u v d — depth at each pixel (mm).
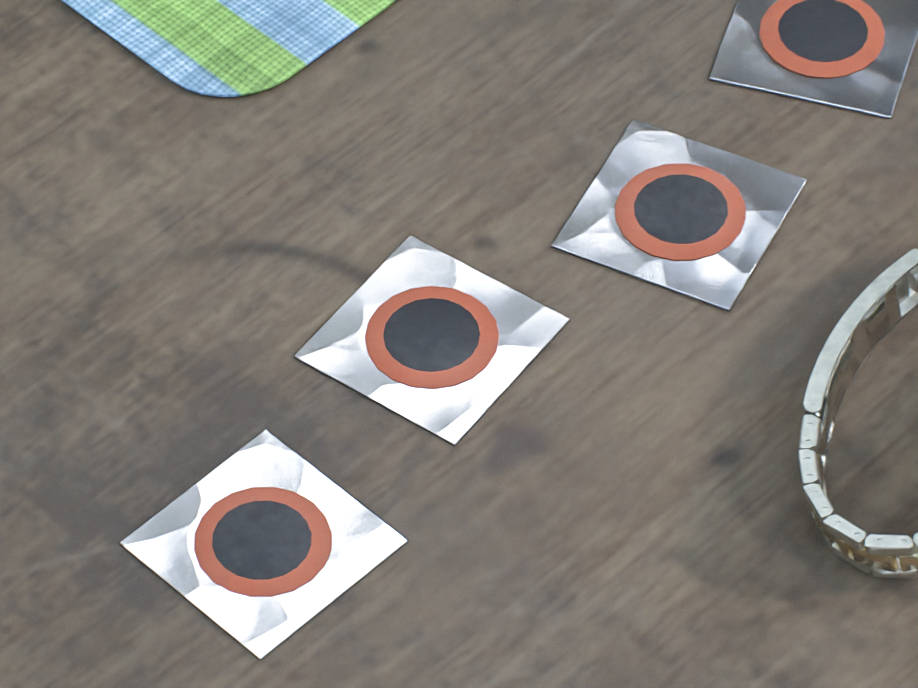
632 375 398
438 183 416
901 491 387
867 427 392
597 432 394
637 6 432
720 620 378
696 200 409
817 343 399
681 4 431
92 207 417
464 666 376
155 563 385
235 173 419
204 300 407
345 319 404
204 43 429
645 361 399
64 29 434
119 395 400
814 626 377
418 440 394
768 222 409
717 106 421
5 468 395
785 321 401
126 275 410
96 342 405
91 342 405
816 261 406
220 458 394
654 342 401
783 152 416
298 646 379
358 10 431
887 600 378
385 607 381
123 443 396
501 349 400
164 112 425
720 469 390
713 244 406
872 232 409
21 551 388
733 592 380
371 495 390
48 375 402
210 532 385
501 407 396
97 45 432
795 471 389
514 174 416
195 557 385
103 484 393
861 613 377
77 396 400
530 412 396
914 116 419
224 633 380
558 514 387
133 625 381
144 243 413
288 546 383
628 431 393
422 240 411
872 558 365
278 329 404
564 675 375
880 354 398
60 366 403
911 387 395
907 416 393
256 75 426
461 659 377
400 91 425
